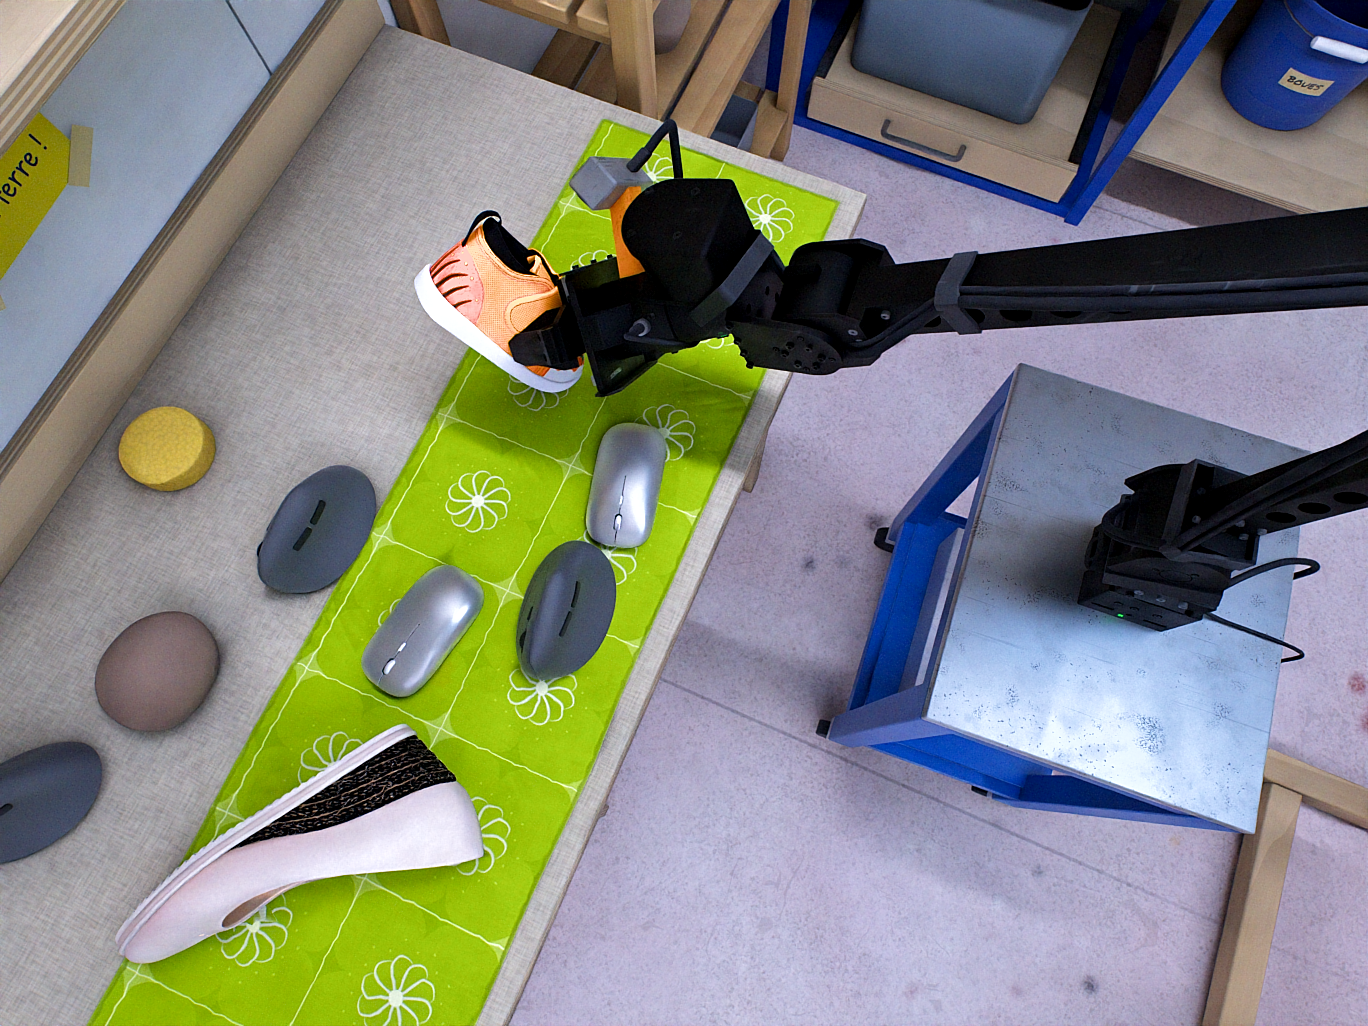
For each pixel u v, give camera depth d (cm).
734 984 133.2
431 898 63.5
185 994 61.6
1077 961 134.2
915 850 139.1
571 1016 131.8
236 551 71.6
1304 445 160.3
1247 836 136.2
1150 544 65.8
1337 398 163.2
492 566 70.5
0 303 63.2
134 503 72.9
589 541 71.8
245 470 73.8
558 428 74.9
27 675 68.5
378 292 79.1
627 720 67.5
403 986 61.8
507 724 67.3
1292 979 133.4
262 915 62.8
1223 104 156.8
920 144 168.1
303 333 77.8
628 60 83.6
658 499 72.9
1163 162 153.7
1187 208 176.0
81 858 64.4
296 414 75.4
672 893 137.1
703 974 133.6
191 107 72.6
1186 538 60.6
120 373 73.9
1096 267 44.4
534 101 85.6
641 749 143.8
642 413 75.3
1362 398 163.2
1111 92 181.1
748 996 132.7
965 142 167.2
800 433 161.1
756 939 135.1
